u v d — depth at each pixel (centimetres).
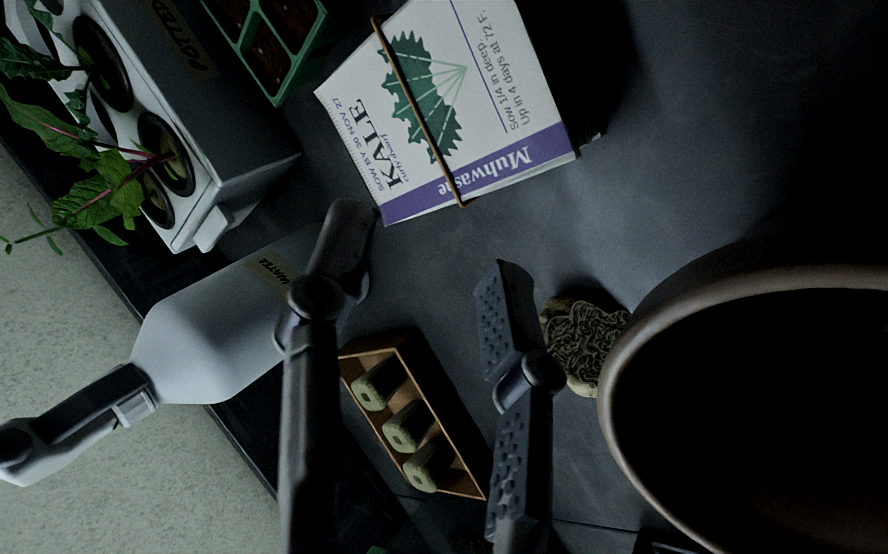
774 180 17.1
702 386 16.9
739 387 17.5
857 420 15.7
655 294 12.6
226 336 26.2
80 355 40.3
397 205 23.9
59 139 27.9
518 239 25.2
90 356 40.8
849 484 14.5
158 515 41.0
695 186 18.7
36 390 37.9
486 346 12.4
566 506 34.9
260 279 28.7
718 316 18.1
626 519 31.6
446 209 27.2
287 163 32.3
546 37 17.3
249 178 30.2
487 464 36.8
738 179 17.7
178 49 28.3
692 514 15.0
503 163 18.9
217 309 26.5
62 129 27.3
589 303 23.2
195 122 27.8
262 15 23.7
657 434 15.8
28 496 36.0
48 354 39.0
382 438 41.8
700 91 17.0
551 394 10.7
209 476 44.3
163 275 44.1
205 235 34.4
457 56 17.8
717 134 17.4
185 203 32.3
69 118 42.4
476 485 35.7
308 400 7.6
